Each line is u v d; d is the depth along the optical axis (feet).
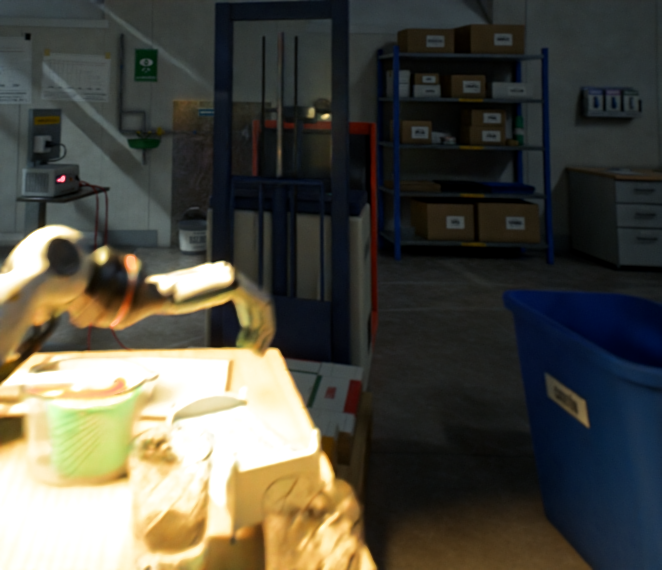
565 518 7.586
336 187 10.186
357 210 10.402
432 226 20.044
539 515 8.072
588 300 8.462
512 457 9.234
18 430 3.249
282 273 10.387
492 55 20.227
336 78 10.264
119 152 20.933
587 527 7.216
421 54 20.080
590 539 7.195
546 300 8.425
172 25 21.232
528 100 20.237
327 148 13.994
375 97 21.588
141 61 21.099
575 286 17.794
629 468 6.459
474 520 7.885
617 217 19.661
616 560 6.835
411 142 20.239
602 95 21.777
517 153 21.680
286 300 10.120
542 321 7.405
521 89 20.477
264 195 11.029
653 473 6.300
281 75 10.586
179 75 21.175
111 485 2.806
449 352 12.737
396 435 9.601
